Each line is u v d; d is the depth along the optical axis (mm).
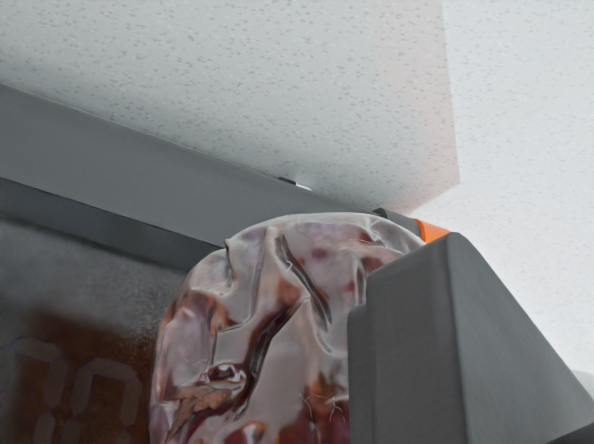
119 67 202
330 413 93
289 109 209
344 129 212
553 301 263
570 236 238
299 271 104
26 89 211
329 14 185
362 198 233
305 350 97
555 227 235
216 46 195
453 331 76
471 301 81
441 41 188
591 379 299
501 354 81
